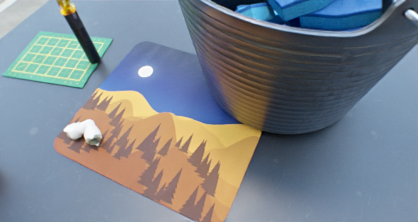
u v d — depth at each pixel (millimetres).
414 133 412
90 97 492
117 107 475
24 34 617
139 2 657
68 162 422
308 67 259
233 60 294
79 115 470
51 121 470
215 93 420
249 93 335
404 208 352
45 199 390
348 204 360
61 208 382
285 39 232
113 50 564
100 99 487
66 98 498
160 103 473
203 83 493
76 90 507
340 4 364
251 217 359
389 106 443
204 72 410
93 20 629
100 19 629
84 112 473
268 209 363
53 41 591
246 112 384
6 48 592
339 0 369
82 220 370
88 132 420
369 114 437
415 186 367
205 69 387
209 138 428
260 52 260
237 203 371
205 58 349
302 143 416
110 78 515
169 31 587
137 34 589
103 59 551
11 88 522
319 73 266
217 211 363
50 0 691
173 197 378
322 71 263
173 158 412
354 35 216
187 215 363
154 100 478
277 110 346
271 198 371
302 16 384
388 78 476
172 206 371
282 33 226
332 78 273
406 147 400
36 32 618
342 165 391
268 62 268
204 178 391
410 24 214
